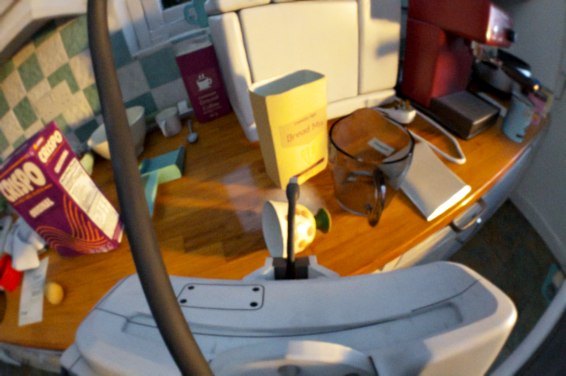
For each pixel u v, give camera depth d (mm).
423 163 328
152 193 330
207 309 86
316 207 311
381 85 431
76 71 413
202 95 484
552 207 750
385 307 79
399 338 62
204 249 284
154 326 73
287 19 291
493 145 346
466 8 217
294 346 51
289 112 257
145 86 542
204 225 313
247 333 75
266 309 87
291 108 254
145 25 517
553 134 659
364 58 377
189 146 468
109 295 85
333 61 363
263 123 271
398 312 74
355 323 74
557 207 701
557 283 550
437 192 289
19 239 240
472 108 372
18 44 226
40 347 158
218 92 497
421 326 65
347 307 84
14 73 281
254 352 50
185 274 260
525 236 921
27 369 468
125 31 433
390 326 70
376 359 52
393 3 308
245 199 338
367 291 93
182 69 429
